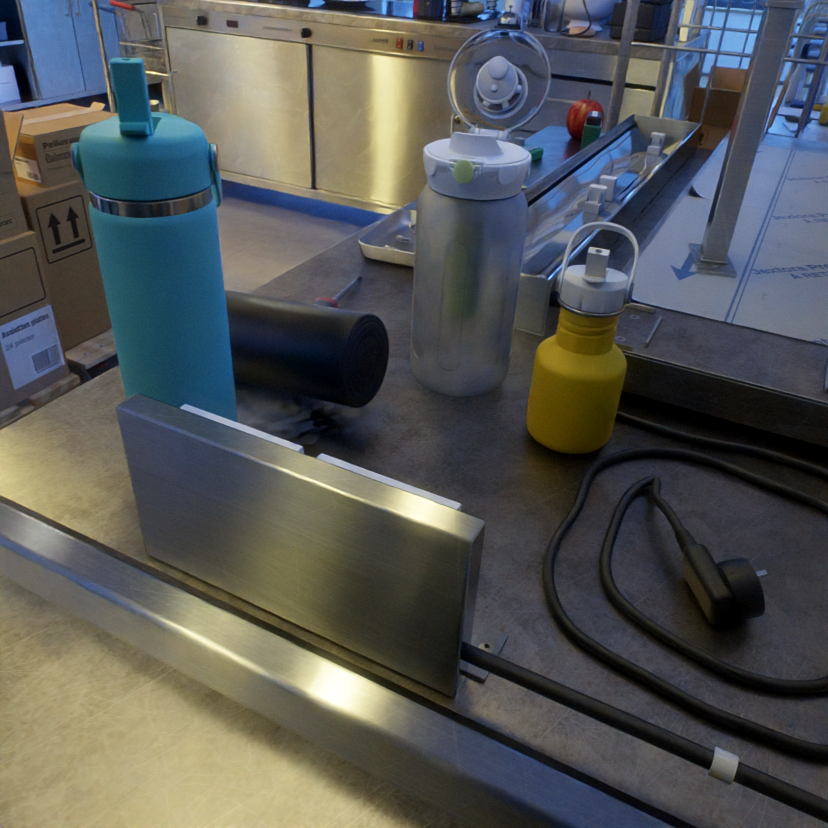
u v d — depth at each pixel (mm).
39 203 1891
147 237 423
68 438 582
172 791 301
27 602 379
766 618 457
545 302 742
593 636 440
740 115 733
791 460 588
